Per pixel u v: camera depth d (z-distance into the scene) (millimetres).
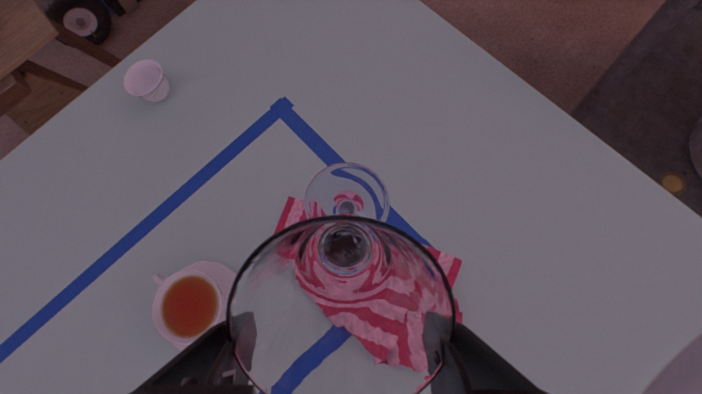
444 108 619
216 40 717
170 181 651
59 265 637
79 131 704
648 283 512
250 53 699
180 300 539
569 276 528
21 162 703
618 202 545
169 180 651
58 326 608
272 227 604
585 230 541
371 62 660
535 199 561
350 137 628
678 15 610
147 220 637
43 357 598
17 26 786
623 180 552
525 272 537
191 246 614
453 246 559
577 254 534
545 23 1442
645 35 671
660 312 501
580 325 510
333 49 677
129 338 588
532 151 581
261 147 645
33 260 646
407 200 587
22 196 683
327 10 702
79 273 628
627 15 1406
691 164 993
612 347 498
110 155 681
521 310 524
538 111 597
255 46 702
